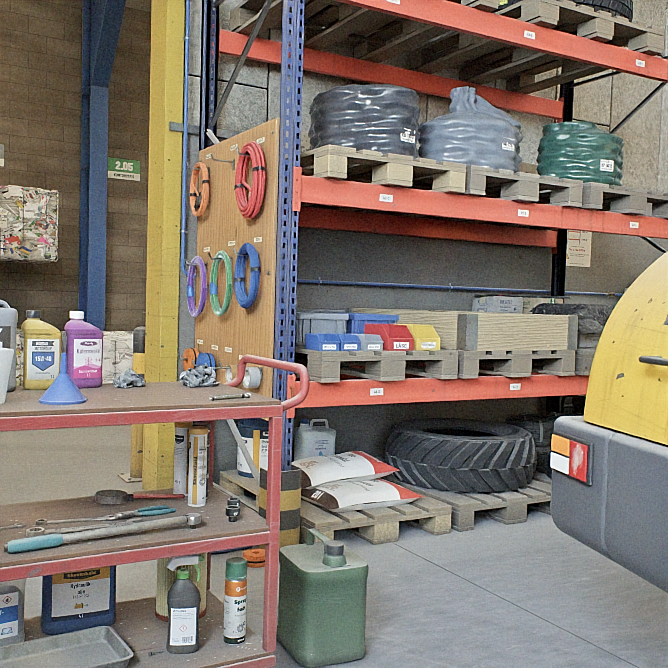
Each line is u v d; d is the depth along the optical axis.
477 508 4.117
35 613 2.884
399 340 3.867
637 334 2.064
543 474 4.859
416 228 5.193
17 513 2.229
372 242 5.174
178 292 4.516
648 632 2.886
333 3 4.274
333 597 2.525
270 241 3.585
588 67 4.977
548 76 5.904
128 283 9.913
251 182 3.774
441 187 3.978
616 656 2.680
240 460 4.561
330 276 5.029
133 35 9.792
